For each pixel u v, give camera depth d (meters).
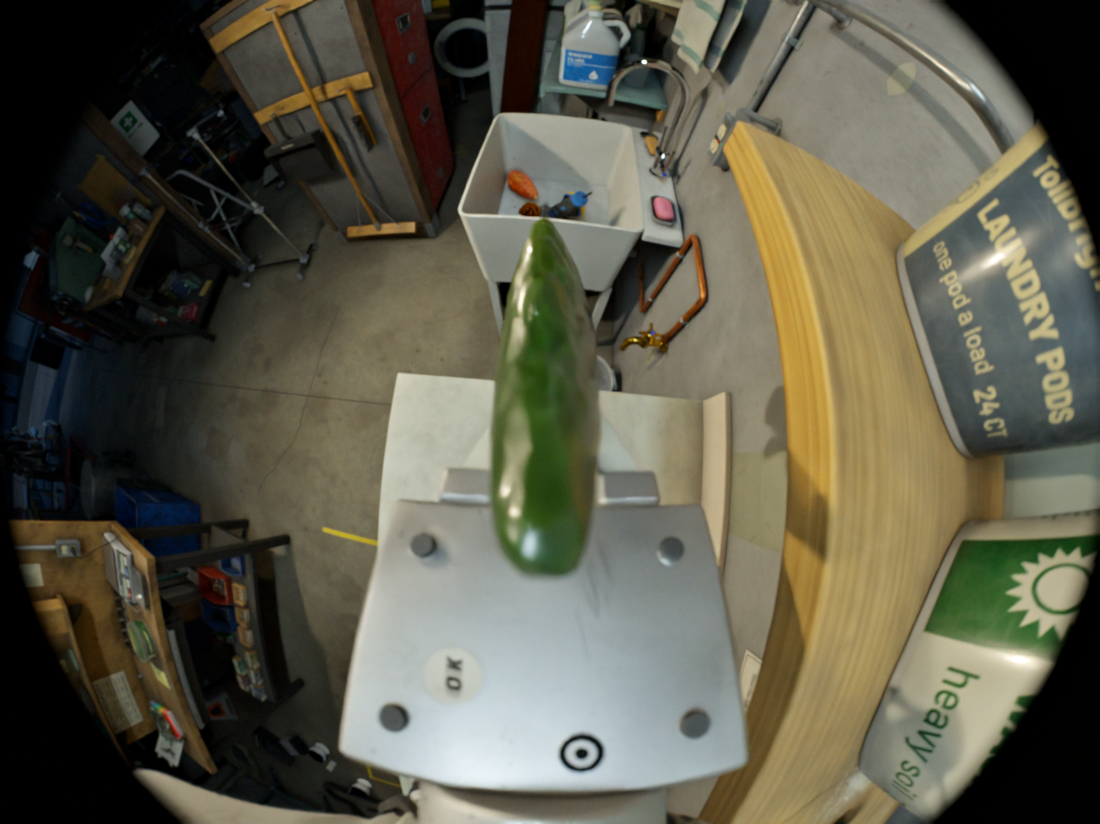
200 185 1.065
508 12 0.862
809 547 0.063
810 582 0.059
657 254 0.944
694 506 0.073
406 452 0.534
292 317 1.491
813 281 0.071
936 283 0.058
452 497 0.085
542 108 1.515
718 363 0.564
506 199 1.081
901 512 0.059
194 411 1.306
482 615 0.054
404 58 0.722
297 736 0.890
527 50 1.051
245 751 0.687
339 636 1.158
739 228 0.472
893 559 0.055
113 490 0.735
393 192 1.270
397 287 1.565
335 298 1.531
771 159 0.084
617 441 0.104
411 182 1.216
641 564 0.063
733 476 0.478
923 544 0.057
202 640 0.814
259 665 0.803
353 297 1.538
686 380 0.707
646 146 0.808
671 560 0.062
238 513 1.226
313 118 0.731
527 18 0.864
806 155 0.091
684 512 0.072
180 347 1.378
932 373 0.067
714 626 0.051
